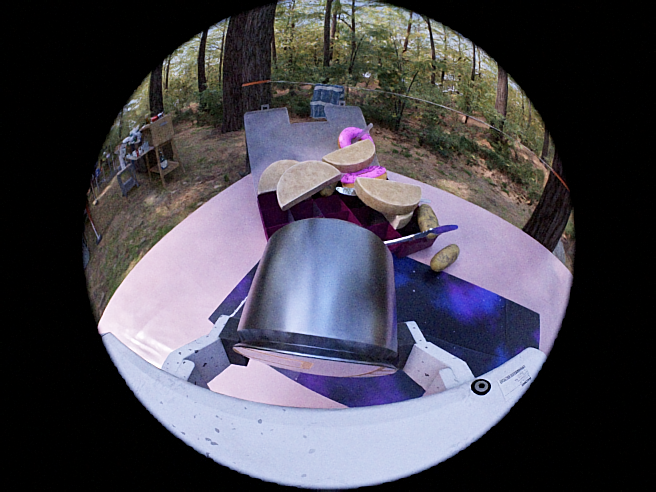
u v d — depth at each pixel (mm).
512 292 326
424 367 66
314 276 58
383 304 60
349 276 59
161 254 359
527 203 2831
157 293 291
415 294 333
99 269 1155
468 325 284
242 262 364
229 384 210
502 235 471
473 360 235
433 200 559
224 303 301
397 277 358
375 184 359
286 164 437
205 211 471
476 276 362
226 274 342
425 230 339
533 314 272
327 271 59
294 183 381
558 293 294
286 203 371
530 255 416
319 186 391
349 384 228
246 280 337
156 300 280
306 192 379
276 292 56
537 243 465
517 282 346
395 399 209
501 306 304
